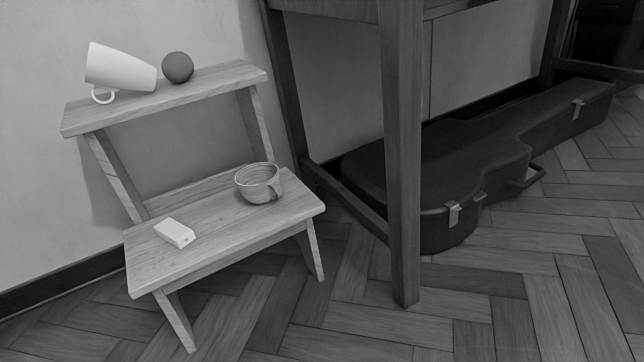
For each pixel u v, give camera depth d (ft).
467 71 4.644
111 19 2.621
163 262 2.239
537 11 4.796
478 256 2.990
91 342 2.815
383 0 1.582
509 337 2.391
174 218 2.618
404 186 2.046
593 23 4.766
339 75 3.740
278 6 2.668
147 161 3.168
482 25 4.424
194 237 2.381
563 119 3.977
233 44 3.097
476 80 4.801
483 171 3.159
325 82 3.694
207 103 3.203
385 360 2.370
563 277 2.720
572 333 2.362
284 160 3.859
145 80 2.375
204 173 3.475
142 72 2.352
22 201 2.843
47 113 2.677
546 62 5.014
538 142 3.885
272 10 2.867
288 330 2.651
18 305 3.134
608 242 2.940
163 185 3.330
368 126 4.231
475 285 2.758
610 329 2.353
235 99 3.310
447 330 2.486
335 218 3.652
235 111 3.359
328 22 3.433
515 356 2.286
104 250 3.315
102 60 2.216
